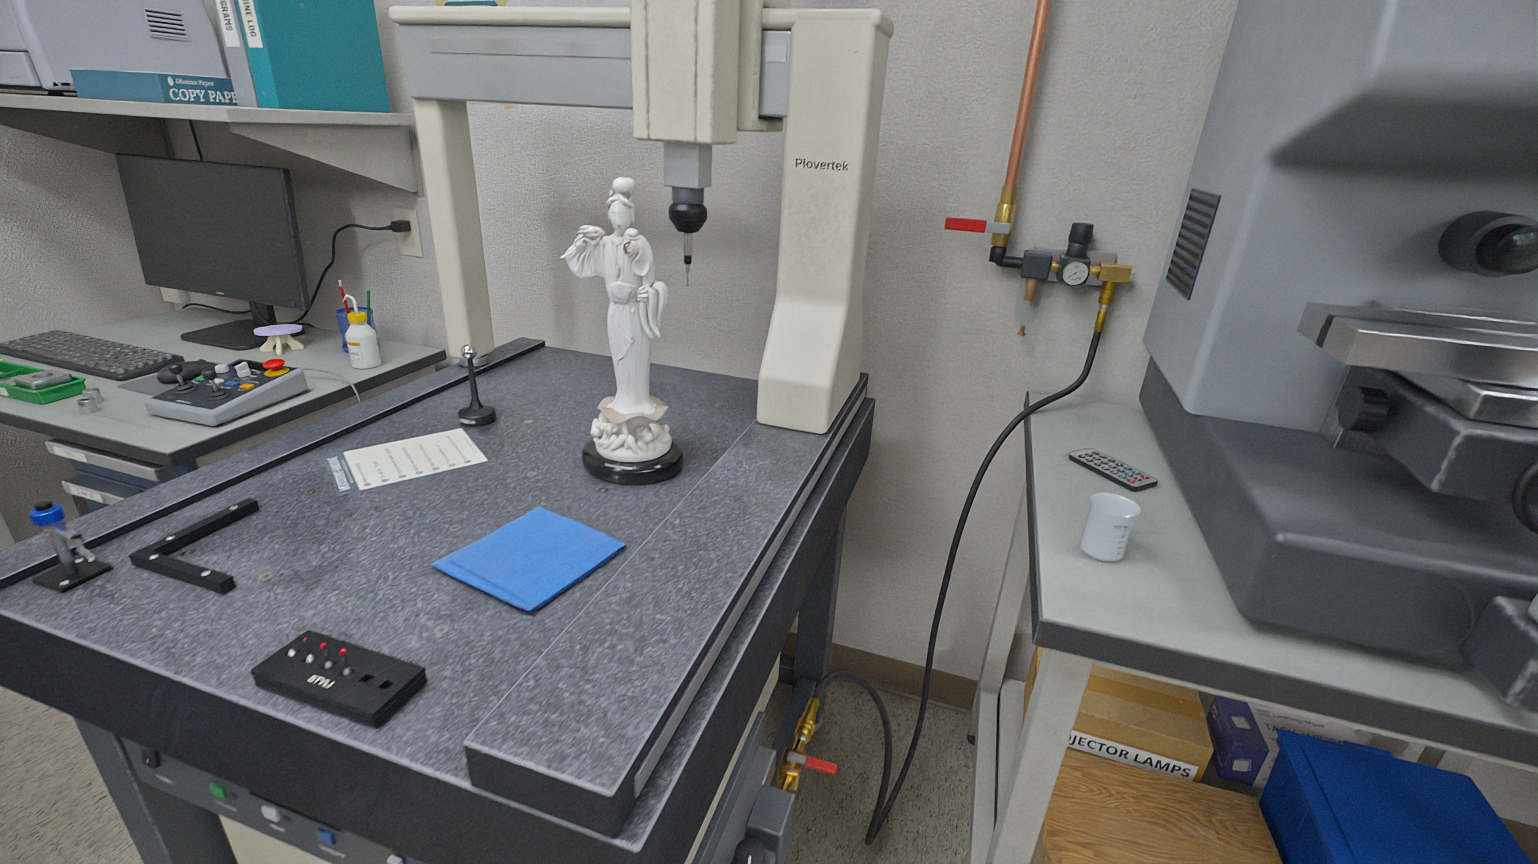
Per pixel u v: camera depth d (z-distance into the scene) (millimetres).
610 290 938
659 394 1337
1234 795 1176
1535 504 612
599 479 1015
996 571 1546
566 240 1577
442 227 1264
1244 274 854
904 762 1435
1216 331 888
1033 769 844
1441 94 593
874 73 942
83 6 1342
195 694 632
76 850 1295
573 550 831
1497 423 624
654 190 1465
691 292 1527
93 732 850
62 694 726
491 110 1515
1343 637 669
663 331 1586
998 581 1554
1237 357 890
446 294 1319
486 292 1370
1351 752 1191
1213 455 846
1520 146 666
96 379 1474
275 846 937
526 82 1098
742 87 973
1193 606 740
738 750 1289
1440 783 1138
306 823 759
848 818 1433
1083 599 741
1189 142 1140
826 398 1053
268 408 1381
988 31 1171
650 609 676
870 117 968
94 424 1277
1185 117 1129
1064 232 1249
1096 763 1223
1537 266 699
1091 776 1197
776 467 968
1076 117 1177
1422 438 659
